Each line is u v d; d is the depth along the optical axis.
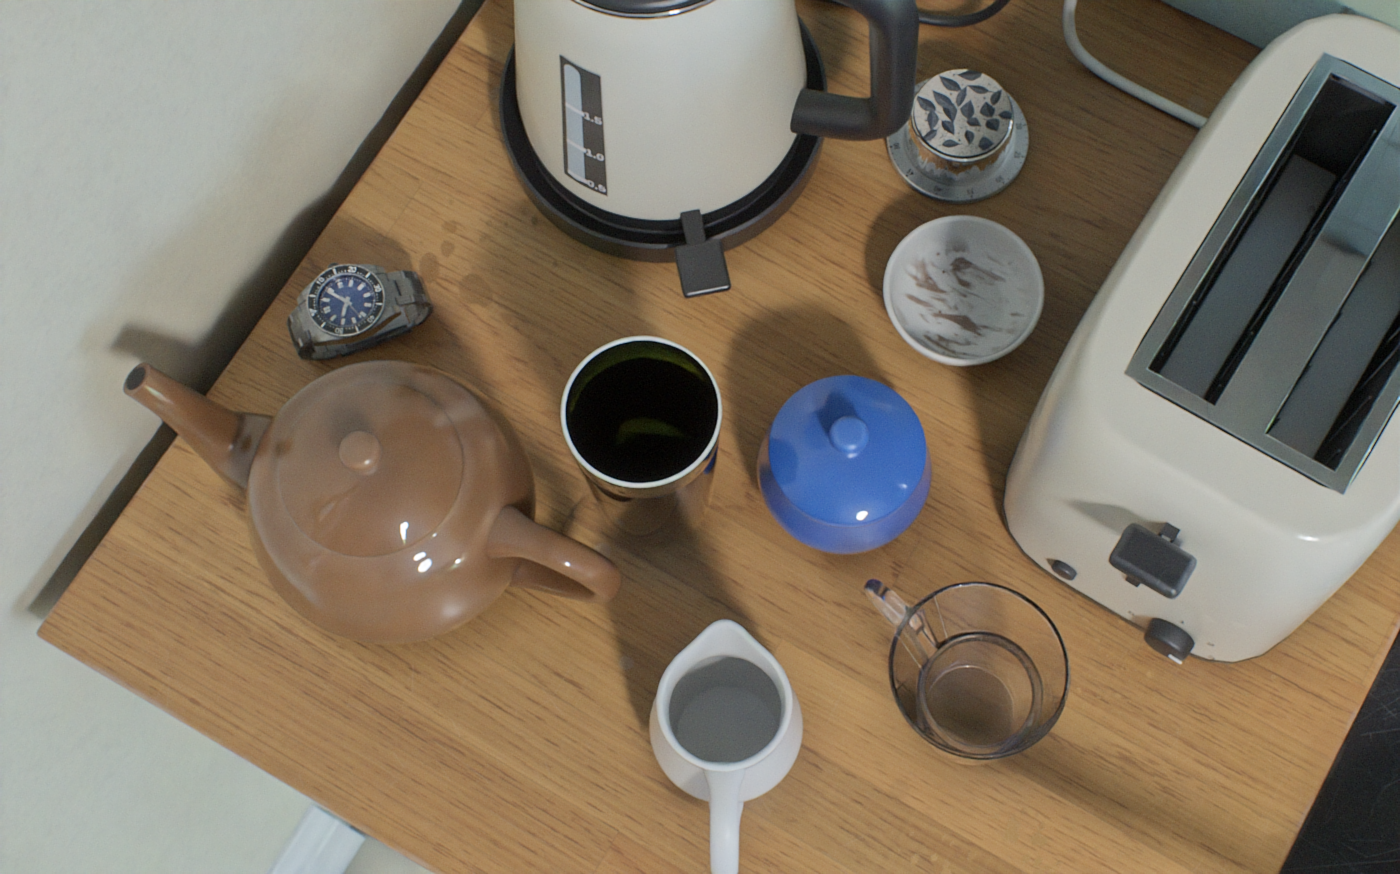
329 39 1.030
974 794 0.988
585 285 1.077
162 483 1.046
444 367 1.064
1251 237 0.950
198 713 1.008
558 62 0.950
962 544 1.029
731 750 0.989
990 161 1.072
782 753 0.931
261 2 0.948
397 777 0.996
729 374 1.060
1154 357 0.857
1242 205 0.878
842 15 1.127
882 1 0.906
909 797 0.988
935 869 0.977
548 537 0.927
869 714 1.002
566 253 1.084
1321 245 0.871
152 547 1.035
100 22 0.836
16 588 1.026
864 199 1.091
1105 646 1.011
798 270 1.078
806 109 1.036
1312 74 0.897
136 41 0.868
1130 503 0.871
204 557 1.033
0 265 0.861
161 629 1.021
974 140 1.064
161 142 0.929
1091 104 1.107
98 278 0.940
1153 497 0.857
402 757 0.999
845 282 1.076
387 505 0.906
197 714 1.007
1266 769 0.990
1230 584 0.884
